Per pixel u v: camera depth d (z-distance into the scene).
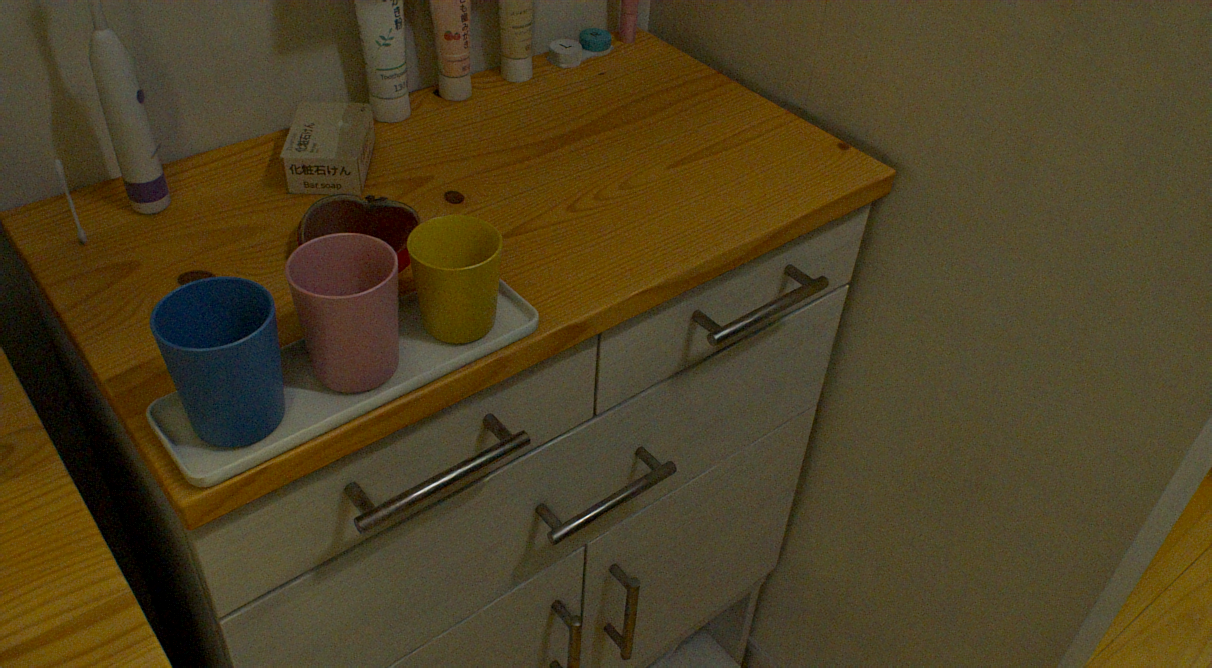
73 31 0.762
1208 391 0.780
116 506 1.010
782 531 1.239
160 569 0.879
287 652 0.750
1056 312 0.858
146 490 0.718
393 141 0.904
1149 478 0.849
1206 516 1.739
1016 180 0.840
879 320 1.019
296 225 0.801
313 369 0.660
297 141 0.829
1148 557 0.996
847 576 1.221
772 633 1.404
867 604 1.211
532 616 0.956
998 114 0.831
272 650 0.737
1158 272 0.776
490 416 0.743
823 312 0.996
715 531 1.116
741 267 0.857
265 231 0.793
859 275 1.017
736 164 0.902
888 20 0.879
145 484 0.708
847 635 1.267
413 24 0.940
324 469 0.668
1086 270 0.822
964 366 0.957
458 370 0.684
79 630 0.526
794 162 0.908
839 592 1.246
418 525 0.767
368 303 0.608
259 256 0.769
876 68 0.907
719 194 0.864
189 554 0.659
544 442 0.813
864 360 1.057
